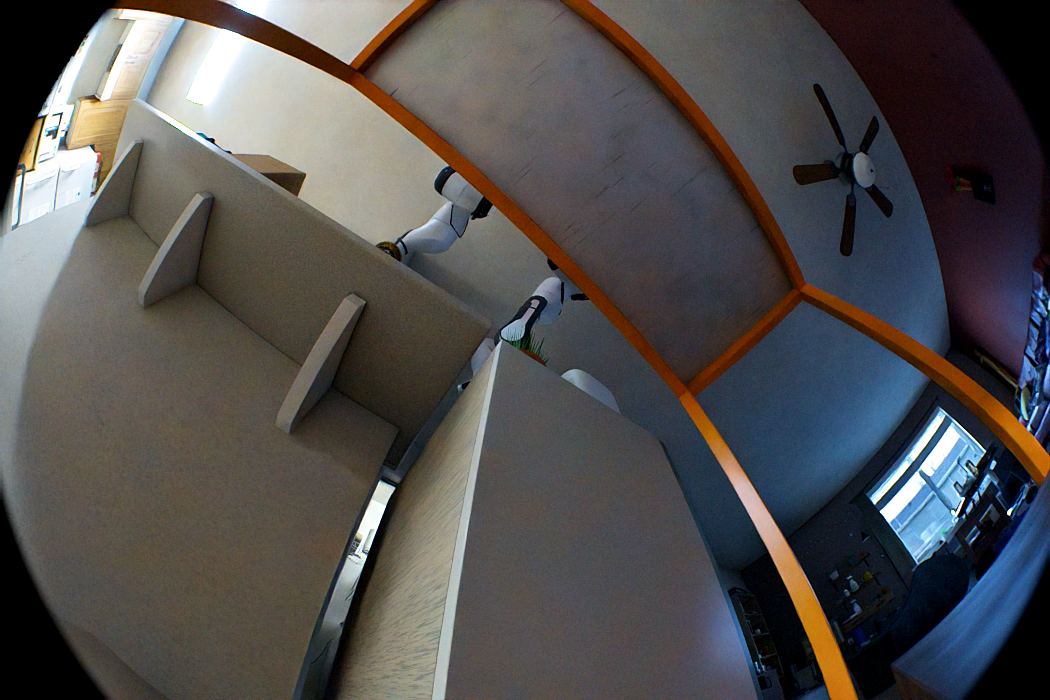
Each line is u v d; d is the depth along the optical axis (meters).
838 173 1.416
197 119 1.294
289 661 0.199
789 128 1.542
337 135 1.596
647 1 1.214
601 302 0.564
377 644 0.206
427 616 0.167
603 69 0.409
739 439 2.705
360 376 0.584
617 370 2.360
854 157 1.266
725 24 1.229
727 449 0.481
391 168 1.730
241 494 0.320
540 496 0.271
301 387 0.451
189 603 0.159
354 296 0.507
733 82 1.444
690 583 0.280
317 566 0.328
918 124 0.963
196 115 1.273
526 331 0.924
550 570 0.210
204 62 0.993
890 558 1.990
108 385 0.214
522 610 0.170
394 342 0.554
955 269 1.574
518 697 0.116
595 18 0.345
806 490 3.198
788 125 1.532
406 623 0.186
